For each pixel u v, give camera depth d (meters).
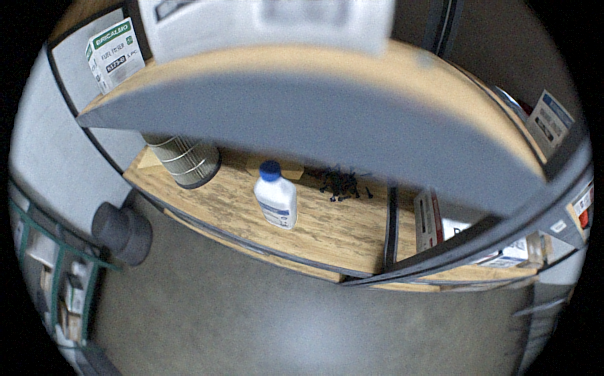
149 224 0.971
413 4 0.185
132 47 0.147
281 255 0.420
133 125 0.124
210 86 0.072
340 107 0.066
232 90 0.072
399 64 0.082
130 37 0.128
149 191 0.516
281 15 0.077
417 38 0.258
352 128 0.073
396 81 0.059
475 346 0.367
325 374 0.518
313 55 0.076
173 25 0.086
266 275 0.866
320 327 0.697
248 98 0.074
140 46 0.381
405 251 0.406
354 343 0.627
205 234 0.851
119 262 0.767
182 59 0.116
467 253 0.137
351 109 0.065
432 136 0.060
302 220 0.469
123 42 0.120
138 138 1.042
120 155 0.889
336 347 0.621
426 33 0.233
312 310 0.755
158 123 0.110
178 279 0.799
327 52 0.082
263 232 0.448
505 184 0.054
